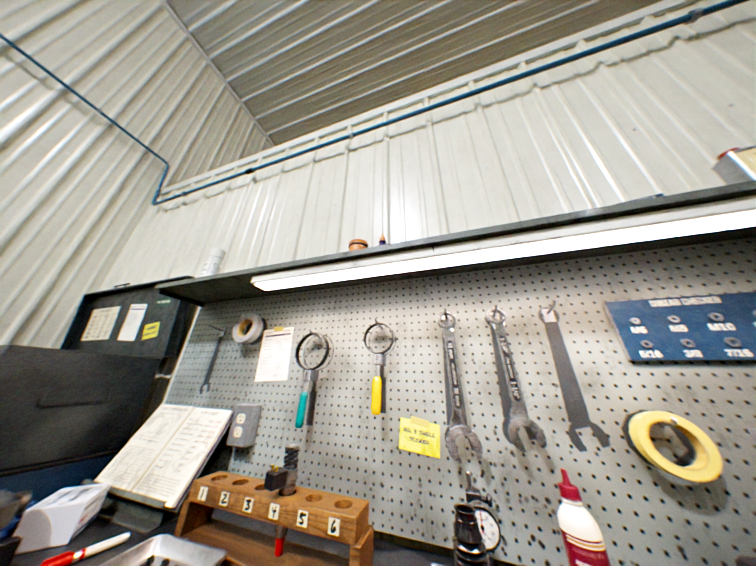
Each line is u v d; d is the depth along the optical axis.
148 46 2.232
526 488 0.509
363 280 0.849
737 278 0.537
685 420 0.443
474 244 0.586
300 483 0.665
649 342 0.531
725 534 0.404
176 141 2.374
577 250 0.630
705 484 0.432
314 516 0.463
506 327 0.656
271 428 0.764
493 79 1.221
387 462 0.616
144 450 0.763
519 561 0.468
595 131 0.886
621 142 0.831
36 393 0.729
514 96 1.110
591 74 1.011
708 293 0.543
